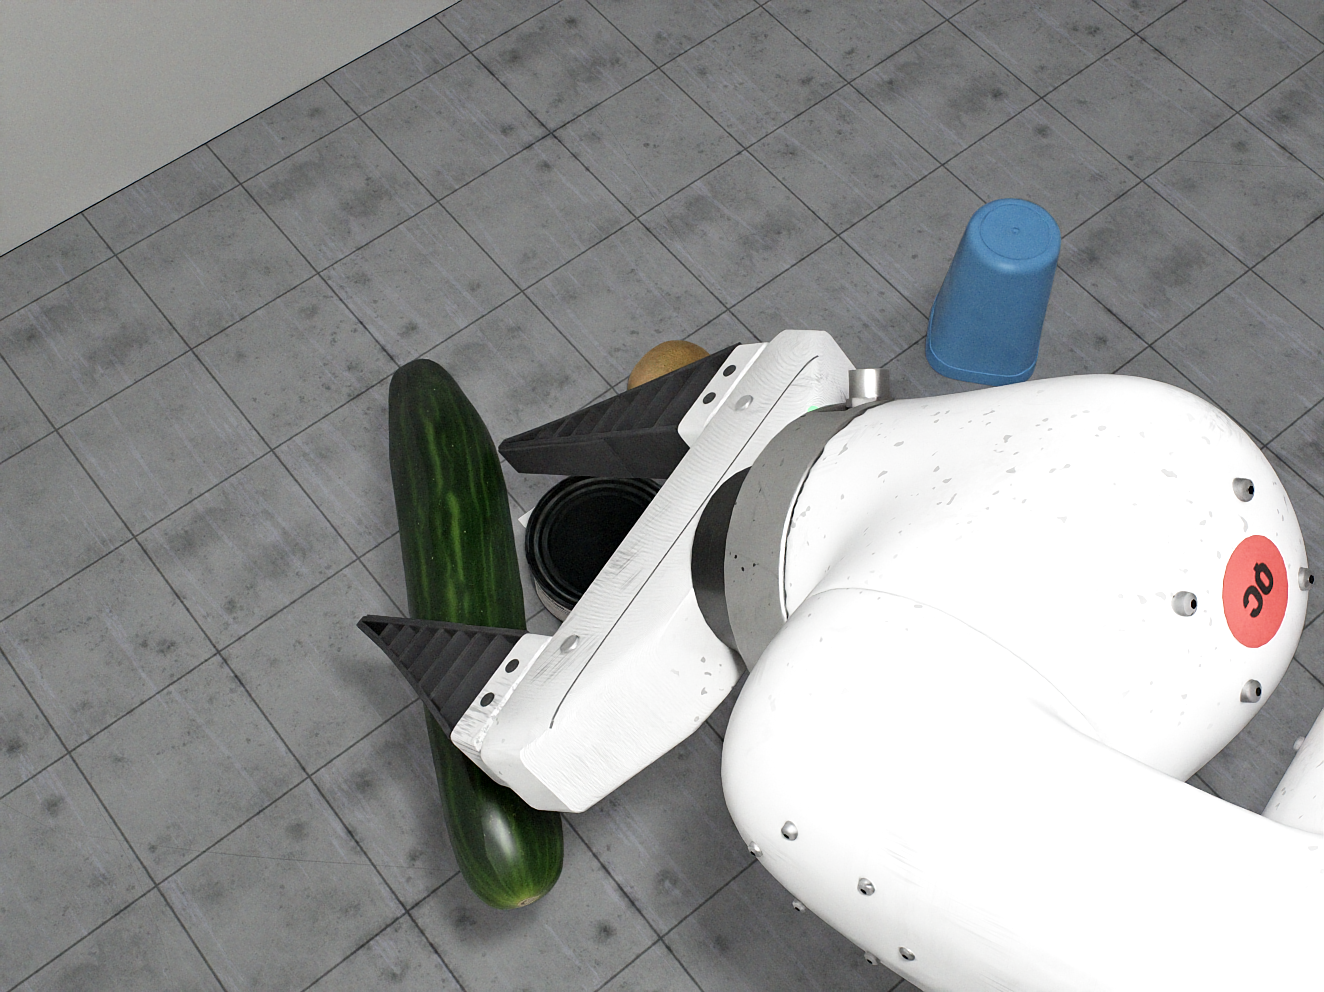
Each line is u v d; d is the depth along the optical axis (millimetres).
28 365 906
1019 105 1001
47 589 839
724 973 744
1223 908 233
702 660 385
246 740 799
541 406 894
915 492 305
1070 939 244
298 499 865
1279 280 936
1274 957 229
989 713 261
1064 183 971
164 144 963
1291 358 910
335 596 837
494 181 971
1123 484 282
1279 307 927
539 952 749
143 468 874
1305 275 938
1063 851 245
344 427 887
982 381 898
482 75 1013
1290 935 229
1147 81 1011
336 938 752
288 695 810
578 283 935
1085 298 930
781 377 428
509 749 383
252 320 922
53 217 947
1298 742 283
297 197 965
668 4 1043
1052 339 916
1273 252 946
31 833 776
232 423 888
